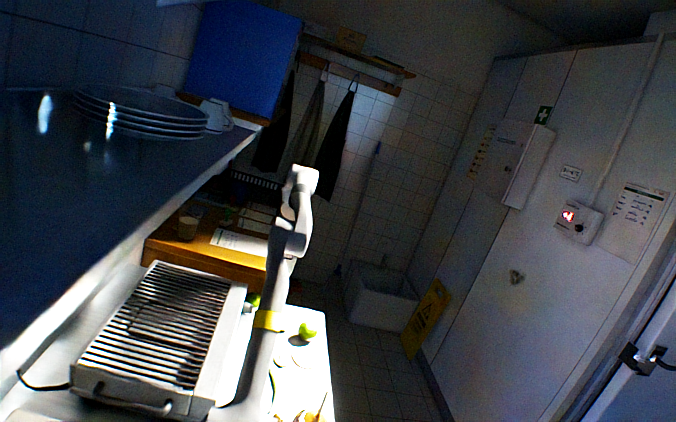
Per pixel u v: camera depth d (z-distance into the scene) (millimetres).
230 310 806
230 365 754
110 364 546
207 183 1787
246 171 2715
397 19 2485
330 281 2862
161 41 777
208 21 967
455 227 2545
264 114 1070
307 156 2651
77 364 518
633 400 1196
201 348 664
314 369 834
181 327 697
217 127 673
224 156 533
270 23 989
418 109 2710
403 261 3116
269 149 2620
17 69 376
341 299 2969
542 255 1654
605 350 1187
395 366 2348
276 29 997
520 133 1853
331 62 2512
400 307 2672
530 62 2161
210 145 568
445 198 2825
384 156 2799
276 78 1041
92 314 733
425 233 2998
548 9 2290
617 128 1402
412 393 2139
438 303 2397
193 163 441
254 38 998
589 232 1378
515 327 1684
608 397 1191
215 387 587
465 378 1927
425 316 2481
